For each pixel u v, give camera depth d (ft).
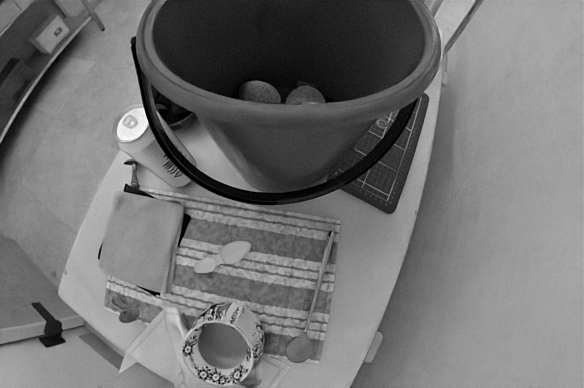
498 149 1.176
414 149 1.392
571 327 0.406
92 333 3.459
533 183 0.822
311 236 1.250
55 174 4.248
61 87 4.907
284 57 1.212
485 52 1.530
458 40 2.205
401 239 1.264
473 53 1.765
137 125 0.826
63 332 2.912
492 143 1.255
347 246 1.253
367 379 1.544
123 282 1.163
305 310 1.157
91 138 4.466
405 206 1.311
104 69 4.994
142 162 0.937
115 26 5.484
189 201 1.284
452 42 2.337
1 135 3.836
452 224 1.464
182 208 1.219
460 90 1.927
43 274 3.604
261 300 1.166
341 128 0.588
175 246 1.189
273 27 1.015
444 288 1.264
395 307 1.747
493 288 0.874
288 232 1.253
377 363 1.550
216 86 1.101
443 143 2.029
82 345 2.972
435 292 1.336
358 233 1.271
